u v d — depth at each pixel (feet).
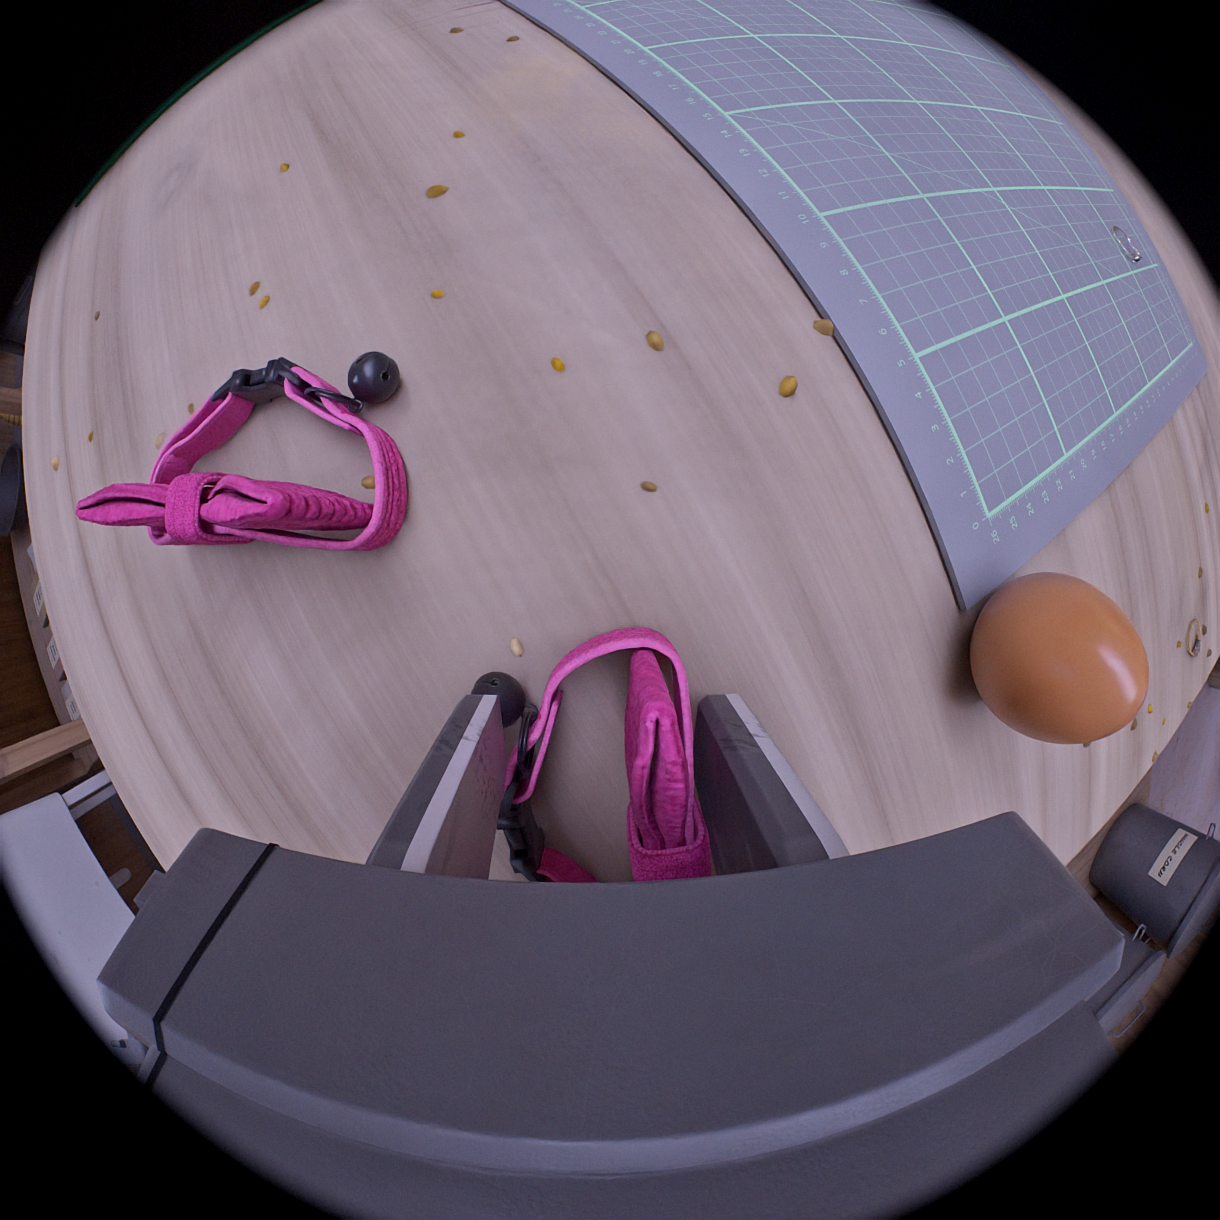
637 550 0.364
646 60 0.284
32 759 1.399
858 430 0.353
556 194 0.324
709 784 0.284
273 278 0.325
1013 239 0.310
